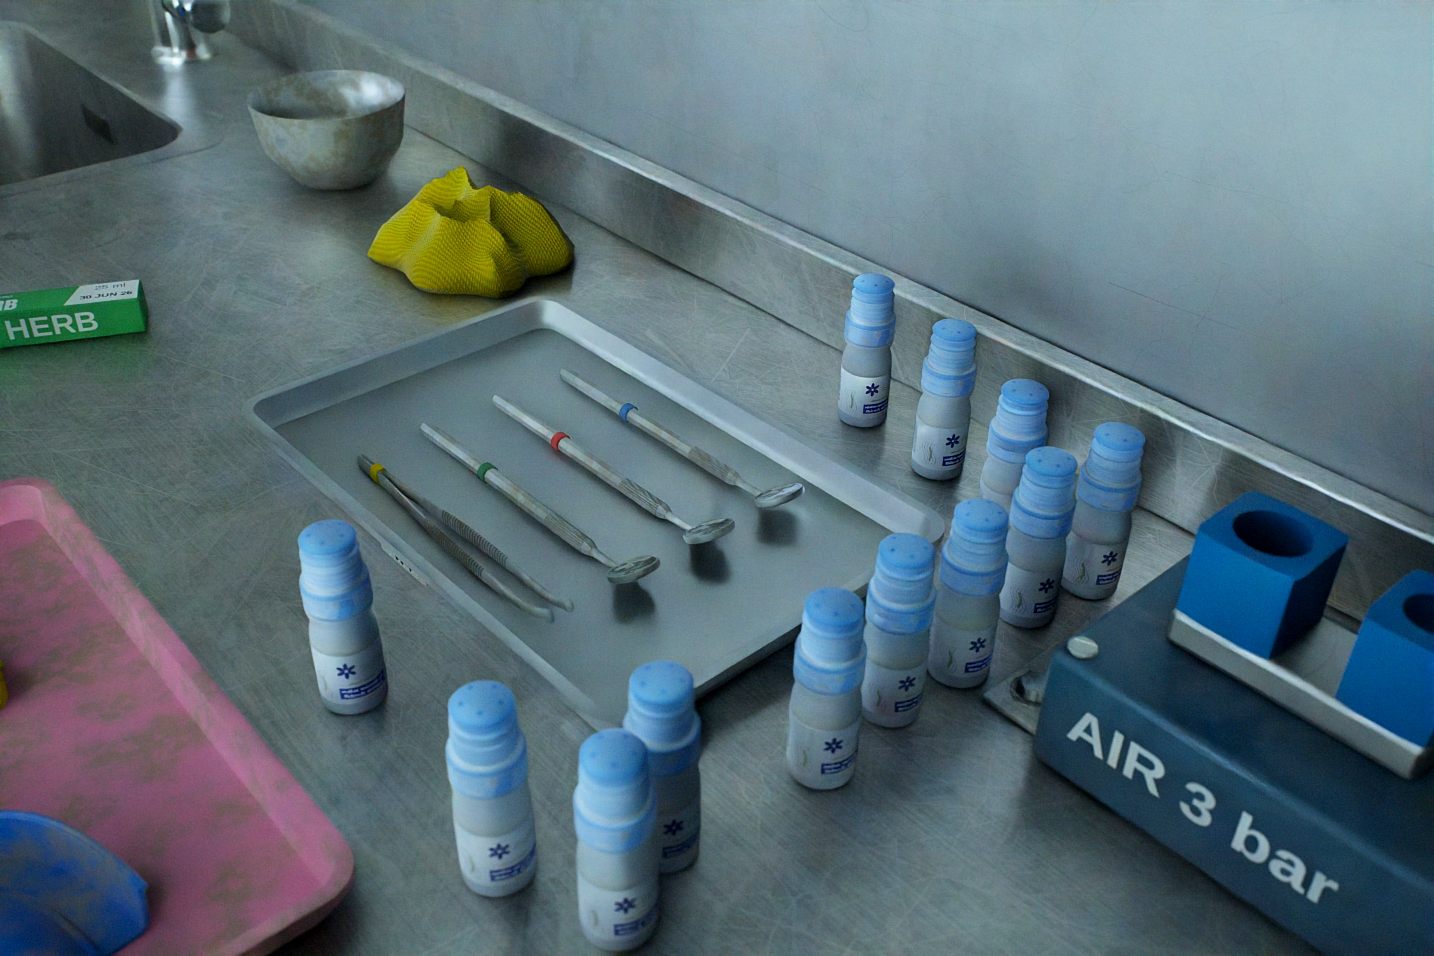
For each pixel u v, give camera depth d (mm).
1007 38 577
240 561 553
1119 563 534
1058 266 600
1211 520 424
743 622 522
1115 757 436
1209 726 413
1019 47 574
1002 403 538
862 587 520
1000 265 625
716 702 489
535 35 841
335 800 448
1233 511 428
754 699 491
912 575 444
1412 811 386
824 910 414
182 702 480
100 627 513
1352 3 464
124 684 488
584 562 552
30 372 677
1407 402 501
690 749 399
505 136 881
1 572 540
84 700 480
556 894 418
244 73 1073
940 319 645
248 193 871
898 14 617
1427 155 464
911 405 665
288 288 760
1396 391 503
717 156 751
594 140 822
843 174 681
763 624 521
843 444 635
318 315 733
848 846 435
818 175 695
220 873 418
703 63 731
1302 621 420
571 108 841
